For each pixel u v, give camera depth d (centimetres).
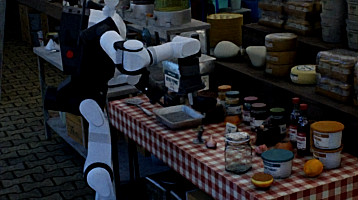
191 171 334.8
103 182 338.7
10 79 791.7
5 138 598.4
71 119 526.3
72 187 490.8
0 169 530.4
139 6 484.1
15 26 1024.4
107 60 320.8
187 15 454.5
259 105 355.1
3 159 551.0
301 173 304.0
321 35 409.0
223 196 309.3
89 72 322.8
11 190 491.3
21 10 983.0
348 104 333.9
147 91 367.7
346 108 328.3
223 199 309.8
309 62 393.5
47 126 583.4
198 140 350.1
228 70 414.7
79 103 331.1
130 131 399.0
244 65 416.4
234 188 298.9
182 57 292.0
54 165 532.6
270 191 288.1
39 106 685.0
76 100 330.7
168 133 363.1
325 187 292.8
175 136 358.2
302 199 288.7
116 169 446.1
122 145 513.7
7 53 926.4
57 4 811.6
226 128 358.7
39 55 553.3
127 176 457.5
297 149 325.0
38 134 603.7
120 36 295.1
